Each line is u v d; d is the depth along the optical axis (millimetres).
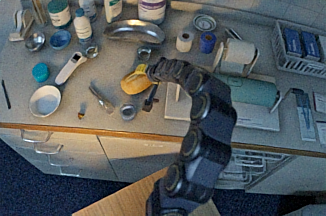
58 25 901
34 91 839
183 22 1020
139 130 853
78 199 1614
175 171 387
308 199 1845
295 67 986
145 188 933
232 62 826
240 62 776
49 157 1170
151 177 948
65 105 841
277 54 1038
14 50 877
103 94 872
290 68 998
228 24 1052
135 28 968
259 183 1456
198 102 393
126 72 910
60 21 884
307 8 965
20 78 845
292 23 987
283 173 1257
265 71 1001
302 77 1026
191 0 996
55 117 823
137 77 843
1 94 816
